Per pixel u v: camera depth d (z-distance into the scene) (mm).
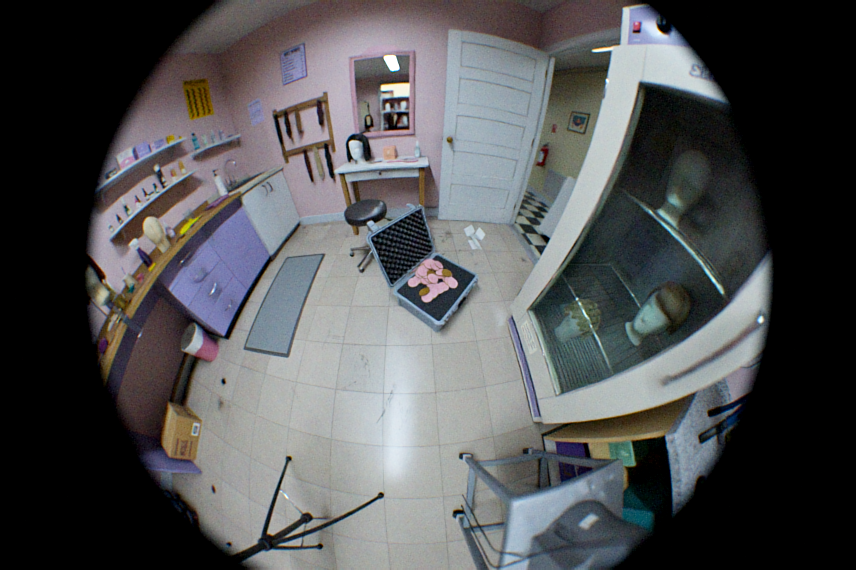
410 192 1953
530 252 1758
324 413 730
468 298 1340
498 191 1811
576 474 324
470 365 990
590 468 285
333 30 542
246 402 629
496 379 922
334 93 1040
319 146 1384
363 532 272
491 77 942
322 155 1489
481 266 1585
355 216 1161
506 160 1539
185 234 486
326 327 1116
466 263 1606
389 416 771
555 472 425
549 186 2608
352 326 1141
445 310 1088
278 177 1438
